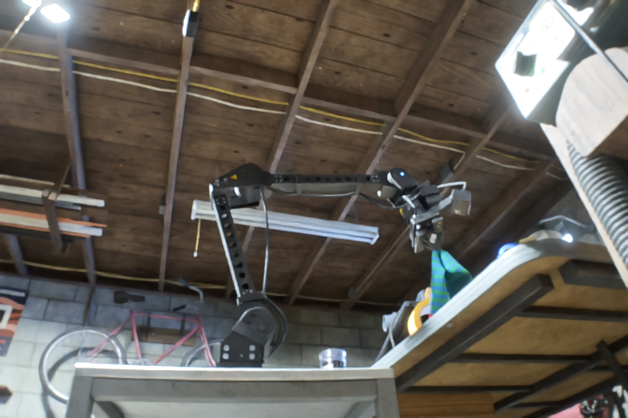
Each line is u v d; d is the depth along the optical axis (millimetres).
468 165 2893
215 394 604
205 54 2291
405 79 2505
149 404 709
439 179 3151
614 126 529
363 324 4408
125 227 3421
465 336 853
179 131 2522
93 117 2575
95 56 2108
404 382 1041
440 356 921
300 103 2597
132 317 3415
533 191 3370
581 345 1022
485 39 2315
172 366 3580
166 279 4071
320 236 3618
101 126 2626
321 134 2795
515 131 2861
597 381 1340
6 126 2562
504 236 3815
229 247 978
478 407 1247
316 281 4250
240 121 2675
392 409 624
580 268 665
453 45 2339
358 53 2354
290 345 4029
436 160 3039
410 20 2214
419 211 1107
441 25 2189
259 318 857
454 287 1011
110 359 3452
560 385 1318
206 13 2123
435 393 1176
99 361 3413
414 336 906
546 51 691
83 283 3771
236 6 2106
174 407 728
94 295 3723
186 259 3822
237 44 2269
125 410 737
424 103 2644
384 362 1010
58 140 2685
